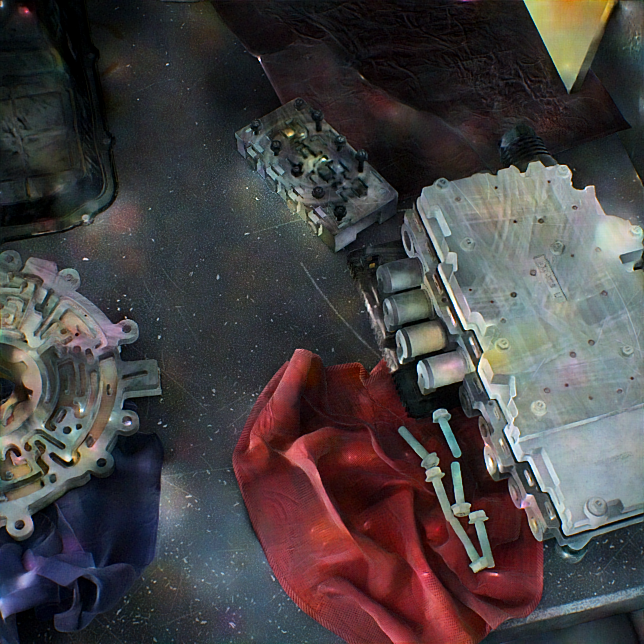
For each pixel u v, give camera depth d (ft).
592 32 3.813
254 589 3.018
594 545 3.118
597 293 3.208
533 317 3.154
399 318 3.314
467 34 4.202
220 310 3.500
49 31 3.514
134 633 2.943
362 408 3.317
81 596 2.856
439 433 3.271
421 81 4.062
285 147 3.742
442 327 3.272
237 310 3.502
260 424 3.179
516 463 2.999
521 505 3.012
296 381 3.206
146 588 3.009
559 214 3.360
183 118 3.930
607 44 4.220
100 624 2.953
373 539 3.098
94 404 3.170
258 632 2.955
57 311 3.335
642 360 3.091
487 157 3.873
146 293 3.525
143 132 3.889
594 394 3.026
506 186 3.411
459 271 3.231
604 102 4.034
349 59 4.108
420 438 3.264
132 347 3.416
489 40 4.181
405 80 4.062
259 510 3.131
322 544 3.089
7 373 3.243
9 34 3.465
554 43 4.100
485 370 3.102
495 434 3.044
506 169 3.448
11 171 3.522
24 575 2.886
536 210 3.365
